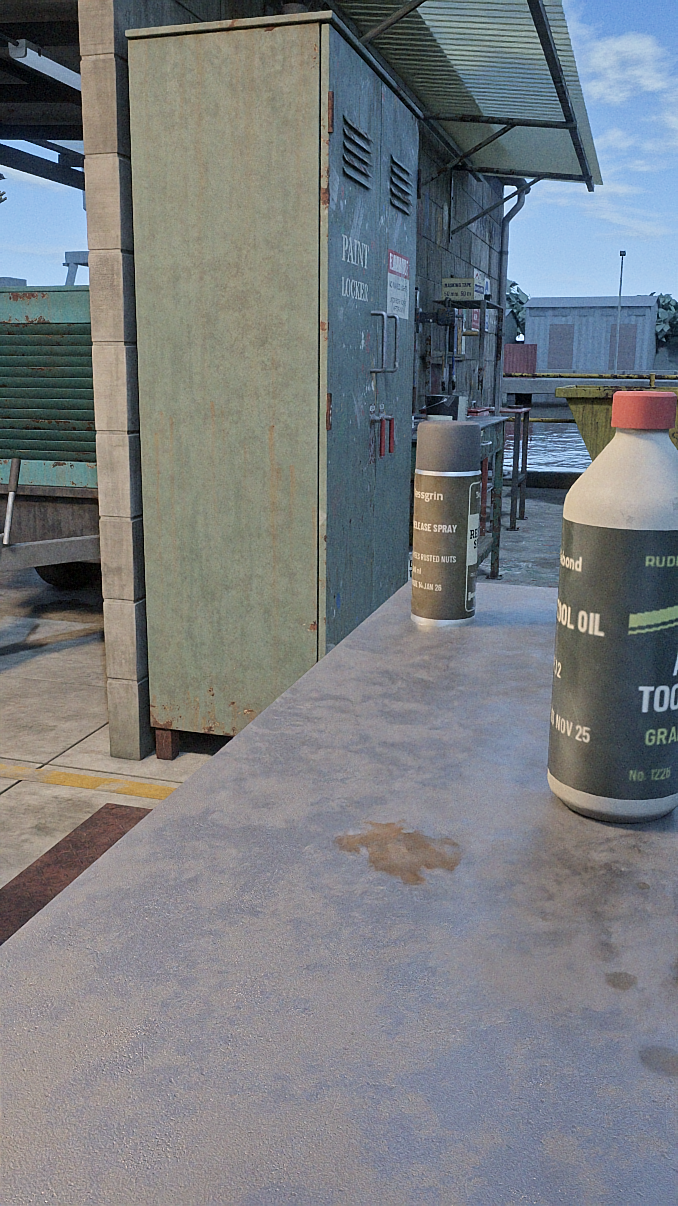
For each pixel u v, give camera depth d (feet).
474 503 3.228
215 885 1.638
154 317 8.540
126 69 8.275
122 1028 1.280
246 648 8.970
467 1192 1.028
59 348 12.517
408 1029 1.284
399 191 10.069
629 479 1.743
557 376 30.604
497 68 14.447
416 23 12.801
